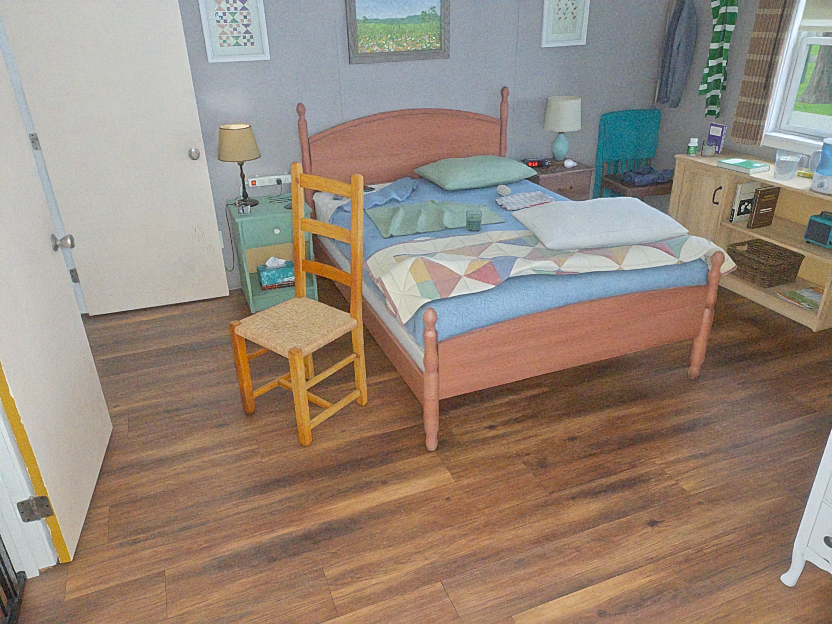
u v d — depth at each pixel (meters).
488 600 2.008
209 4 3.472
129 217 3.684
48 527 2.101
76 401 2.412
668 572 2.093
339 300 3.996
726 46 4.046
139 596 2.057
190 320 3.792
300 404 2.597
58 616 2.003
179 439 2.772
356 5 3.746
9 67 3.255
